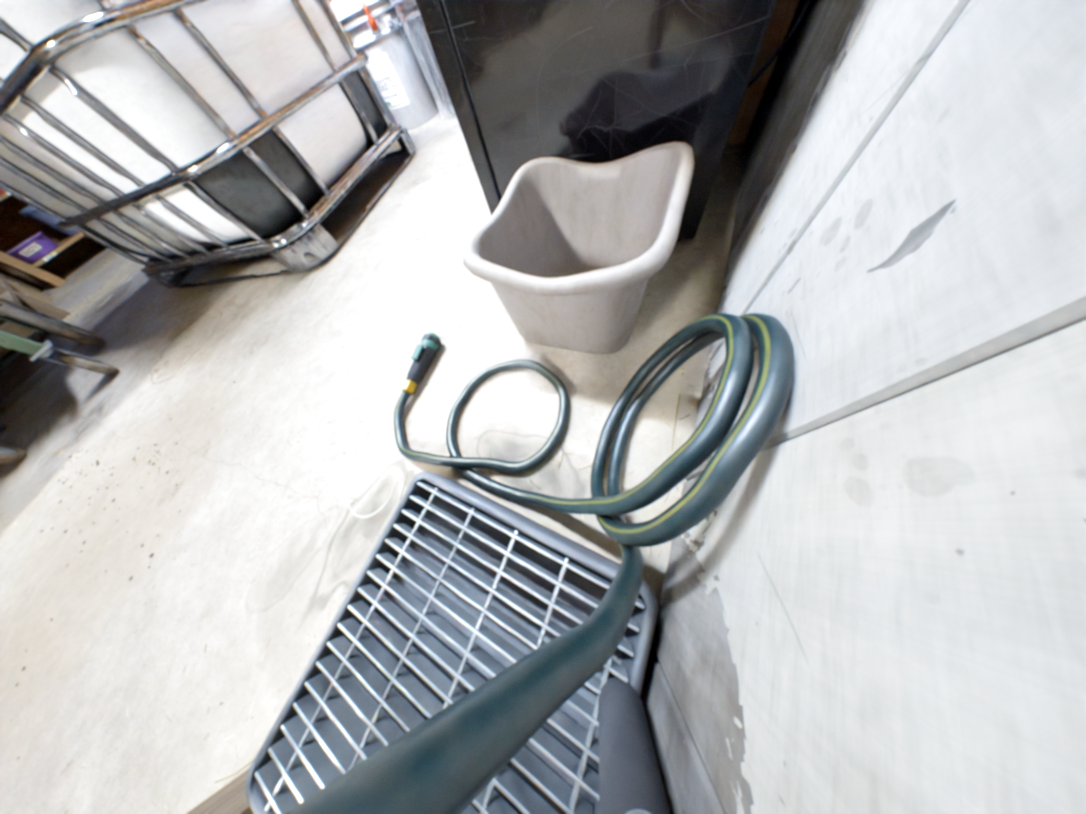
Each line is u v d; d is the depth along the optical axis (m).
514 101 0.432
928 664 0.065
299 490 0.491
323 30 0.847
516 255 0.467
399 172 1.179
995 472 0.063
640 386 0.421
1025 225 0.071
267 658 0.368
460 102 0.463
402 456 0.470
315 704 0.282
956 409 0.075
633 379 0.388
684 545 0.262
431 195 0.983
